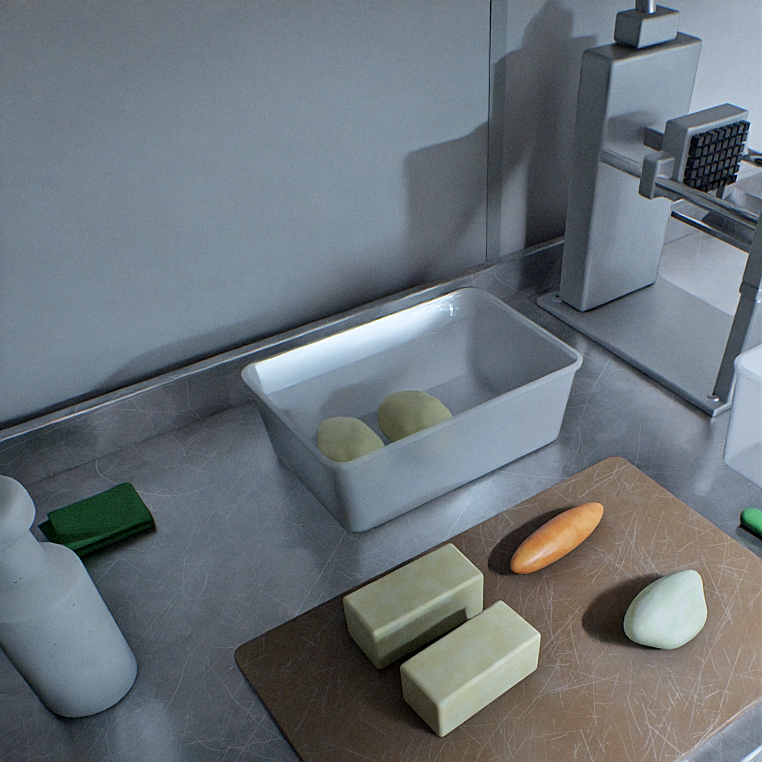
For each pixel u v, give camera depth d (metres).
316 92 0.759
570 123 0.963
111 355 0.800
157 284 0.783
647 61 0.817
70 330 0.761
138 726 0.611
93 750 0.597
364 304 0.922
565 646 0.650
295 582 0.712
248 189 0.778
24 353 0.748
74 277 0.733
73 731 0.608
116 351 0.801
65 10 0.608
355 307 0.942
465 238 0.976
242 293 0.844
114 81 0.656
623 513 0.757
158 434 0.850
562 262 0.992
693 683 0.626
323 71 0.751
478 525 0.745
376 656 0.618
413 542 0.746
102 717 0.617
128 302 0.777
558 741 0.591
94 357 0.791
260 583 0.711
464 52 0.824
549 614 0.673
